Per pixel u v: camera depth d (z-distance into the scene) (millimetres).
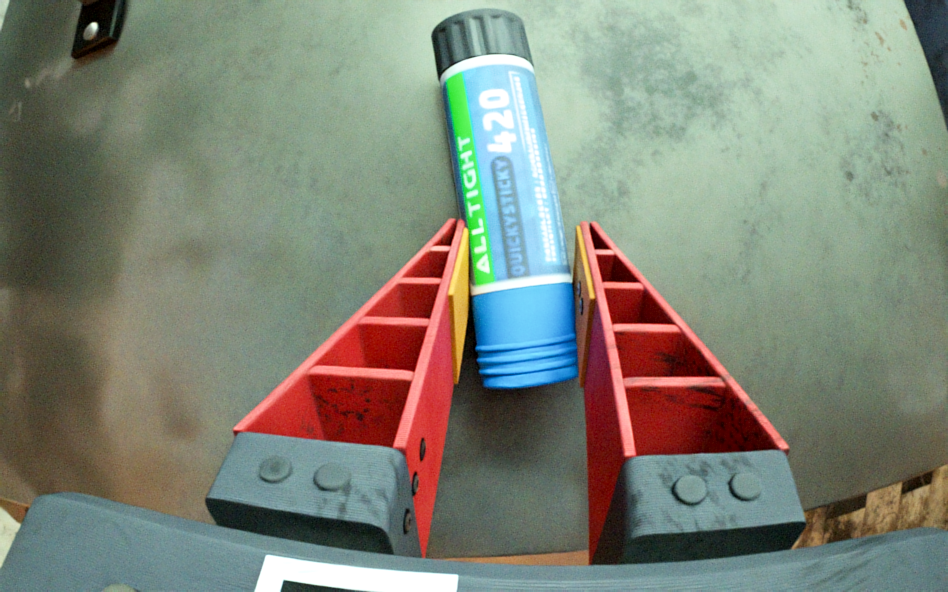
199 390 165
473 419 151
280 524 65
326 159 160
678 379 78
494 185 127
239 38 167
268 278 162
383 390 86
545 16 151
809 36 136
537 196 127
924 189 127
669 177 144
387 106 158
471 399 151
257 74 165
